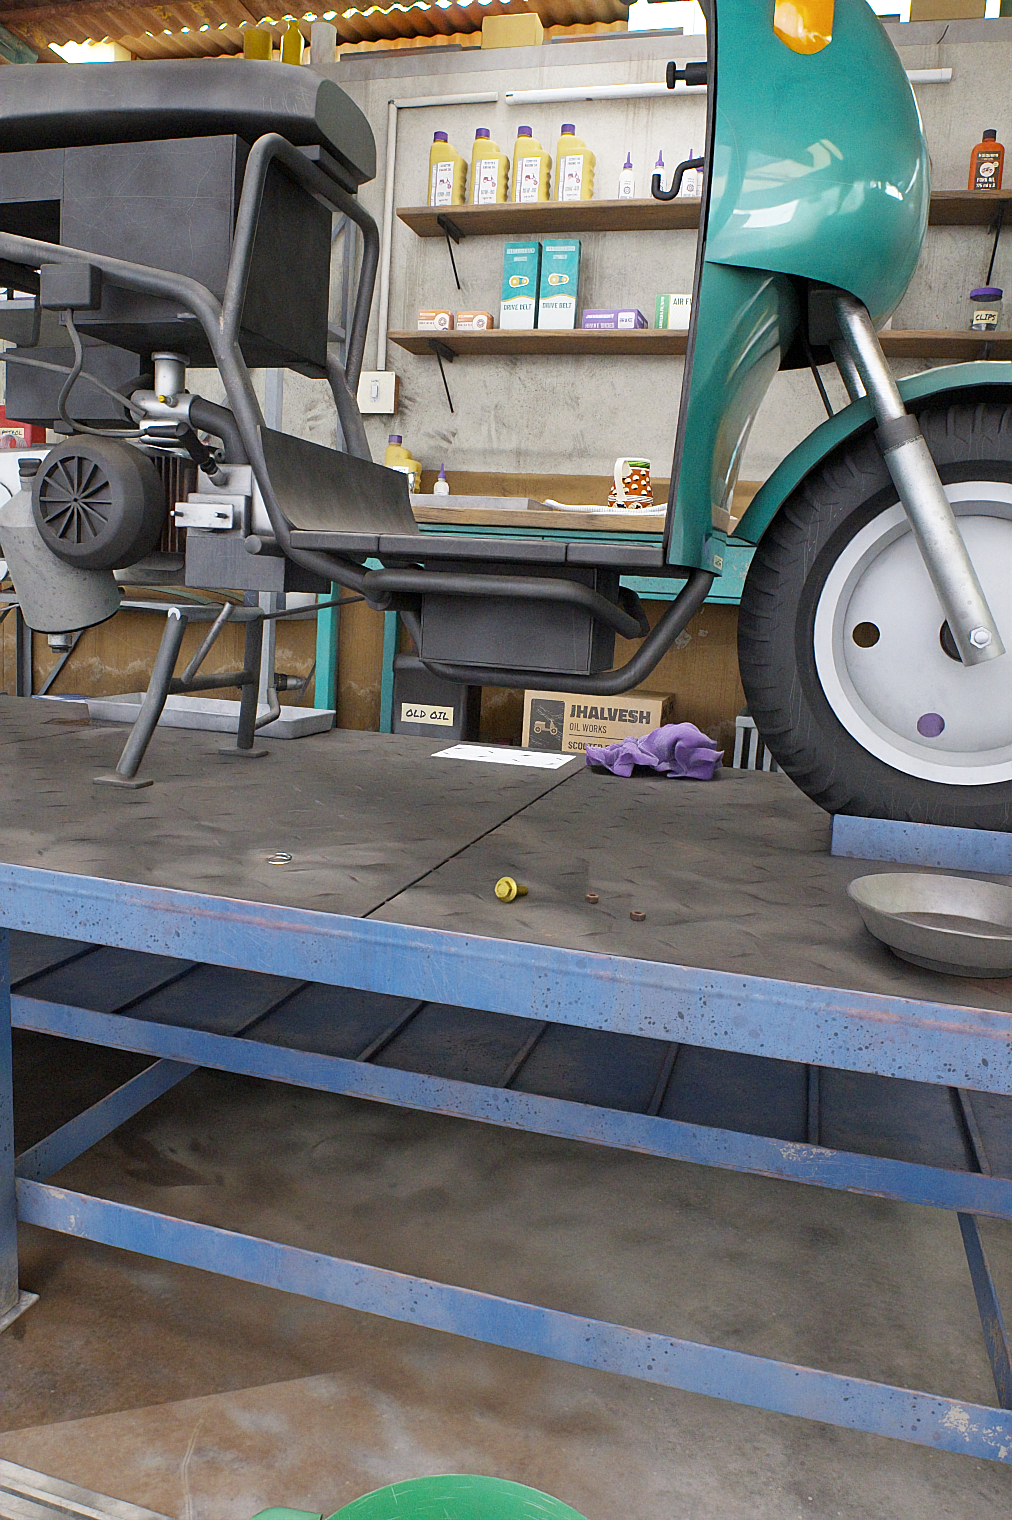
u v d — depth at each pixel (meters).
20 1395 0.839
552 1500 0.703
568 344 2.986
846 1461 0.824
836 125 0.843
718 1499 0.782
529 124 3.056
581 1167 1.244
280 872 0.857
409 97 3.139
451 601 1.105
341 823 1.044
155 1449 0.796
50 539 1.153
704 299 0.858
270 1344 0.919
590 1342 0.792
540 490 3.190
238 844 0.938
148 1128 1.267
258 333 1.134
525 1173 1.224
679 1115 1.108
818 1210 1.180
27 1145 1.209
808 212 0.850
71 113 1.070
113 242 1.104
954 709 1.031
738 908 0.834
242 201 1.020
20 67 1.092
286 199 1.159
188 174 1.071
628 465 2.817
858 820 1.023
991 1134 1.101
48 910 0.825
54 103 1.070
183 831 0.972
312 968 0.768
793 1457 0.826
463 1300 0.817
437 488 3.160
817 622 1.040
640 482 2.829
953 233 2.796
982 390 1.040
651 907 0.823
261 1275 0.865
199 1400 0.849
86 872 0.822
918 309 2.844
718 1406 0.877
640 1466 0.810
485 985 0.733
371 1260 1.046
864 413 0.986
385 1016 1.319
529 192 2.964
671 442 3.068
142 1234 0.893
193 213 1.075
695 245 2.978
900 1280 1.060
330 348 3.309
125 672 3.663
